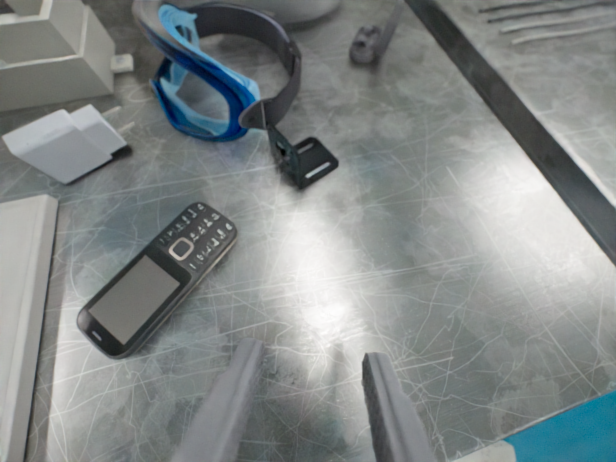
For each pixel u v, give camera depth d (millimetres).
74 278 189
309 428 156
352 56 300
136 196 219
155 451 149
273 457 150
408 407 79
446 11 360
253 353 96
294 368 169
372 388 90
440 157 248
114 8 335
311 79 289
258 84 283
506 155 252
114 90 272
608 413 813
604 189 240
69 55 232
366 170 239
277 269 197
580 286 199
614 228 239
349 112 270
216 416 69
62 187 220
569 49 330
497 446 213
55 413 155
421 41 327
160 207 215
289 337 177
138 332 162
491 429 159
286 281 193
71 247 198
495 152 253
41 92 249
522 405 165
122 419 155
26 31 209
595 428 795
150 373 165
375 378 90
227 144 246
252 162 238
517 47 328
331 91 282
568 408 165
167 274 177
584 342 182
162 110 262
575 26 353
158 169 231
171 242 187
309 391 164
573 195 264
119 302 168
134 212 213
